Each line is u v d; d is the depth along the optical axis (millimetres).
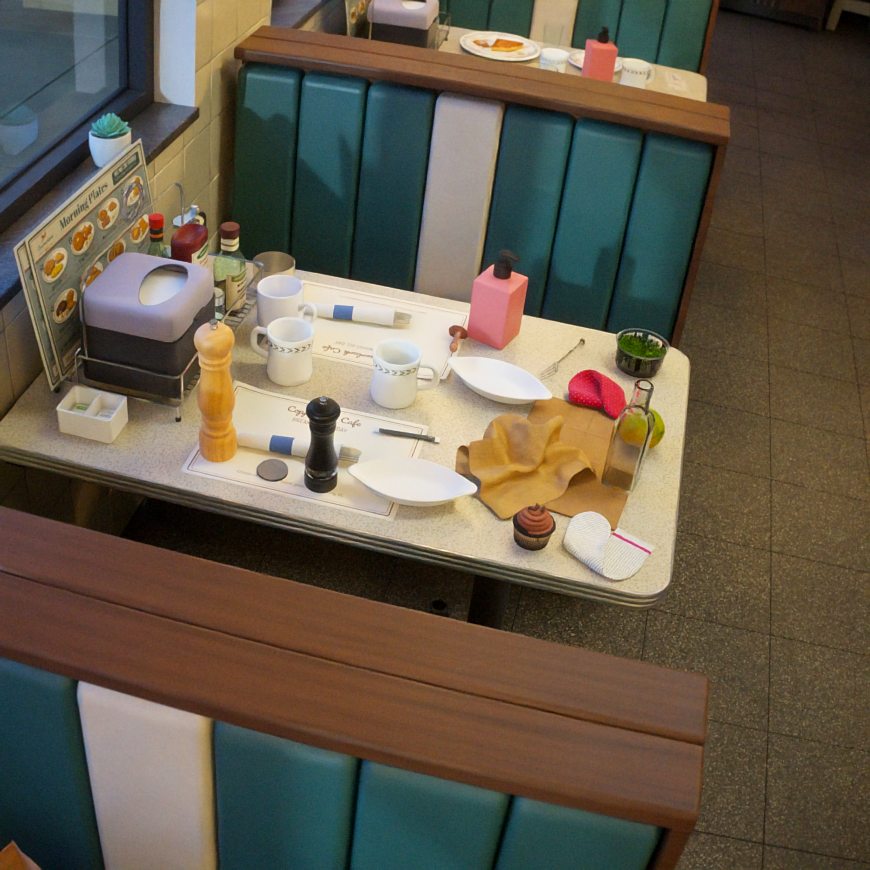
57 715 1191
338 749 1096
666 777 1083
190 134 2470
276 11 3014
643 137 2459
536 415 2018
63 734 1208
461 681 1154
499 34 3588
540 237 2618
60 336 1872
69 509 2286
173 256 1975
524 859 1153
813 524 3048
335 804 1166
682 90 3424
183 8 2306
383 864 1209
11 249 1903
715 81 5763
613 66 3313
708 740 2443
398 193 2632
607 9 3908
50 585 1200
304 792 1166
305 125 2583
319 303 2238
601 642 2644
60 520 2252
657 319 2668
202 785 1204
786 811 2307
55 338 1857
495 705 1134
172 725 1154
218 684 1118
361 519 1772
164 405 1888
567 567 1735
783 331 3823
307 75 2531
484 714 1124
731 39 6421
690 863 2192
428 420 1983
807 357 3711
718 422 3368
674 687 1174
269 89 2551
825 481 3201
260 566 2723
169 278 1918
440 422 1982
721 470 3190
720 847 2227
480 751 1088
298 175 2659
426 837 1165
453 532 1771
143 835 1283
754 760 2409
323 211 2696
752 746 2439
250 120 2603
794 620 2755
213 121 2589
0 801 1321
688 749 1112
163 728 1159
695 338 3720
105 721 1176
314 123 2576
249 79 2546
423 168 2589
